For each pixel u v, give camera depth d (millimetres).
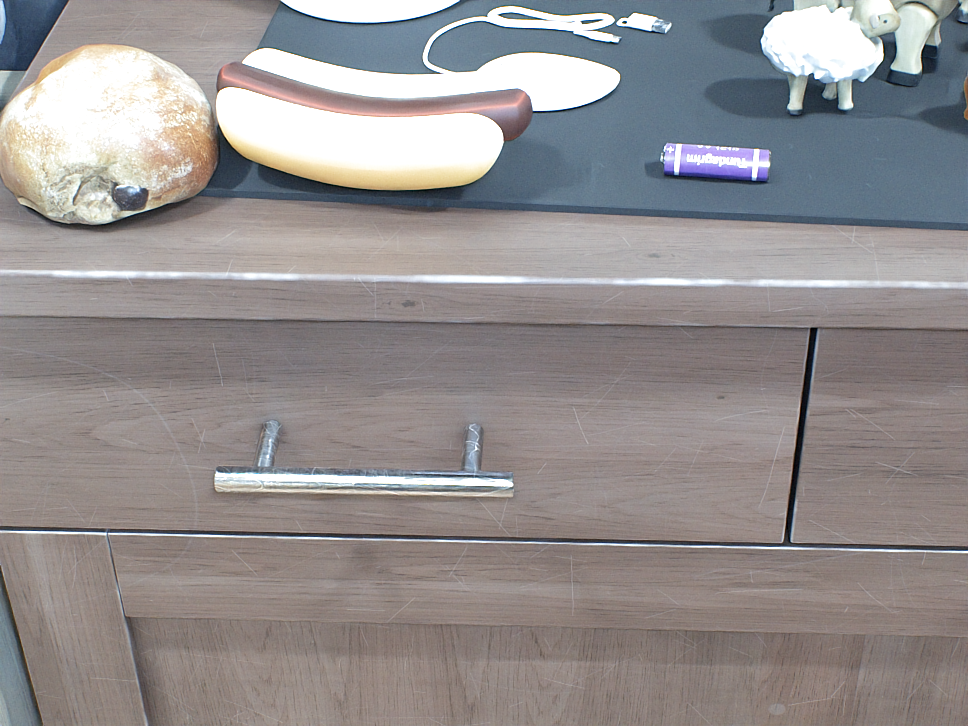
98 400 771
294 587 840
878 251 716
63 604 856
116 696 897
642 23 884
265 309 720
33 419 781
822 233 728
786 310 706
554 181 761
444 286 708
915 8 807
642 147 785
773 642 858
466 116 715
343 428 774
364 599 843
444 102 735
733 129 798
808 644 857
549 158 778
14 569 842
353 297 714
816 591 823
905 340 728
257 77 750
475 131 714
